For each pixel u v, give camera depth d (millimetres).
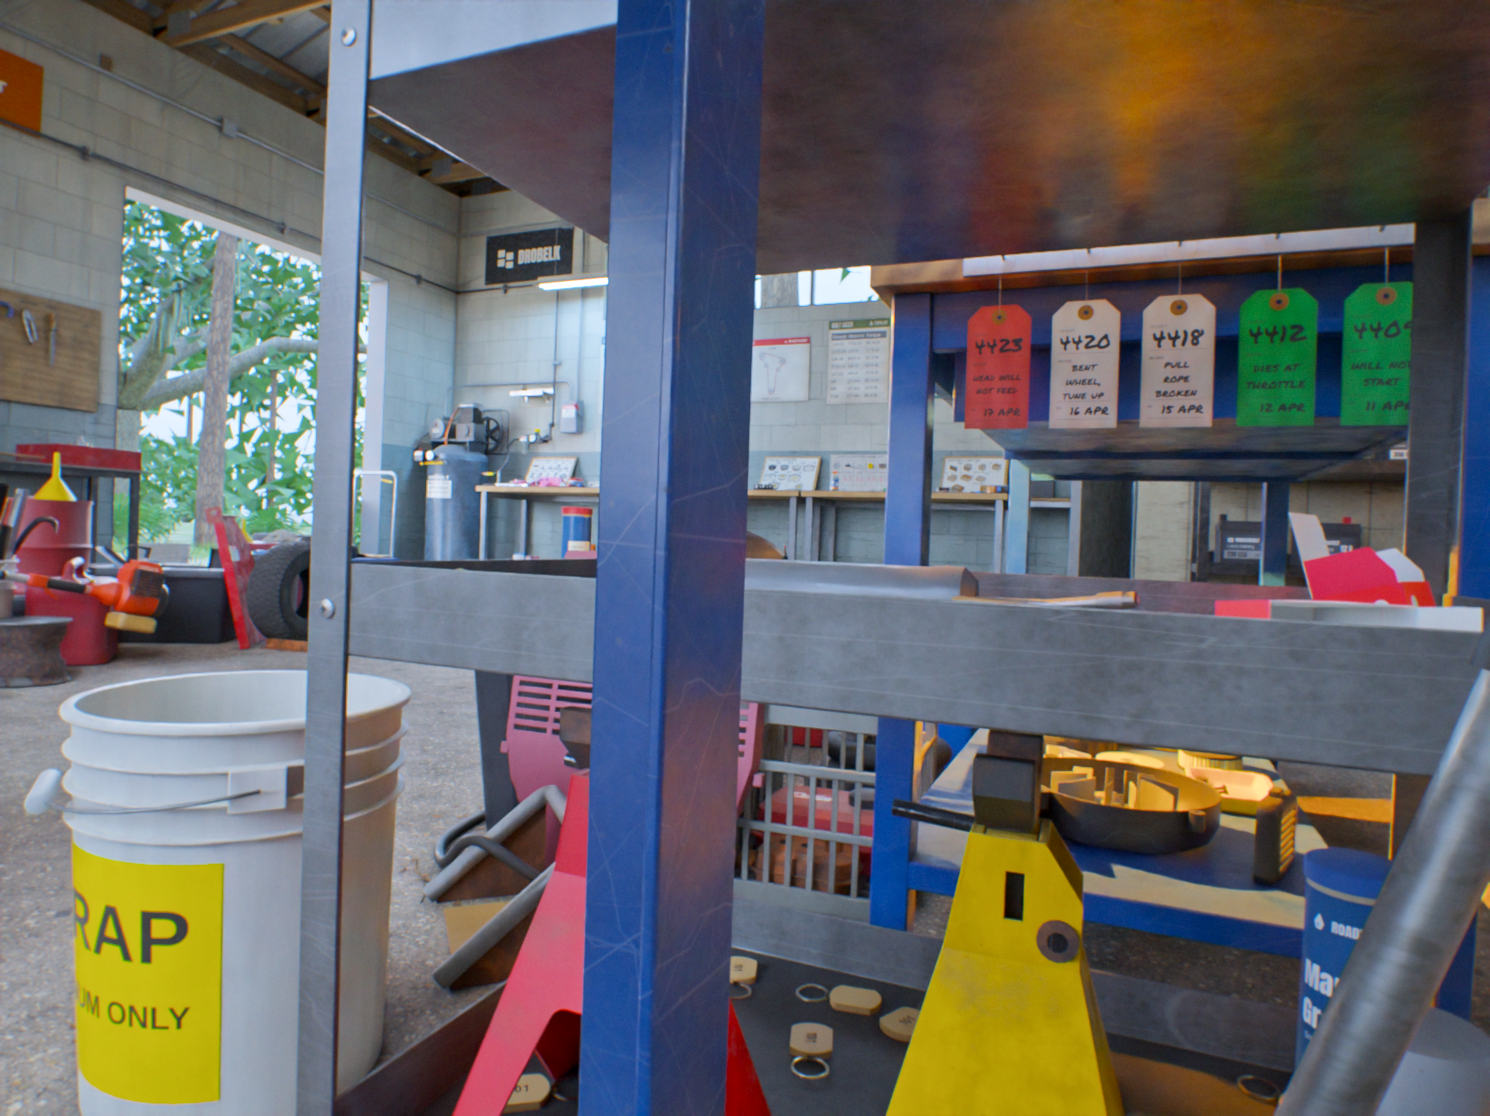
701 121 138
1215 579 3477
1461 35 438
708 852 150
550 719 1392
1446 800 238
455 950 1136
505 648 488
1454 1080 376
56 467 3848
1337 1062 245
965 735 1988
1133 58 476
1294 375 776
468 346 8316
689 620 140
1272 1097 675
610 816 168
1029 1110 457
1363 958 247
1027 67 490
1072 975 469
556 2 479
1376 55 460
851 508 6854
